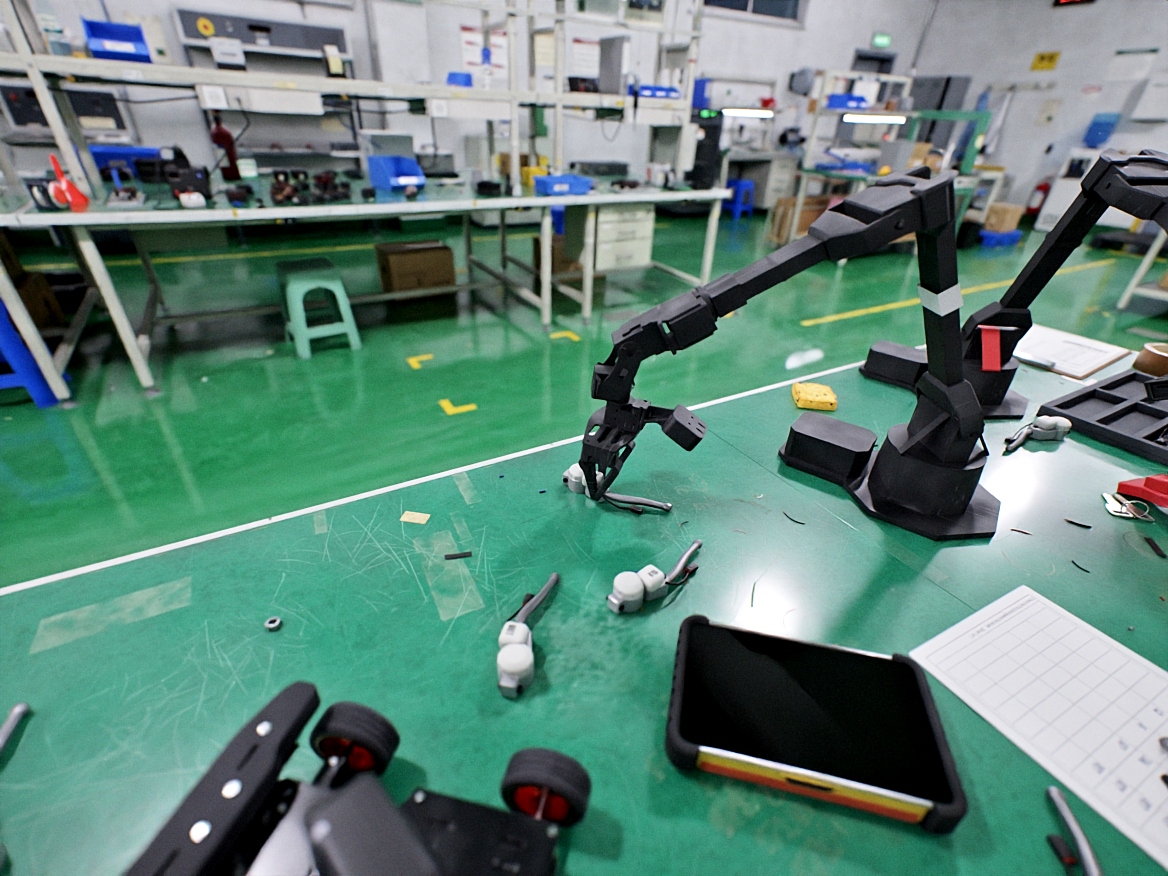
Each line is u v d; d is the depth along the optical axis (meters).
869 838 0.420
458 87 3.054
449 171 3.802
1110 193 0.765
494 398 2.747
